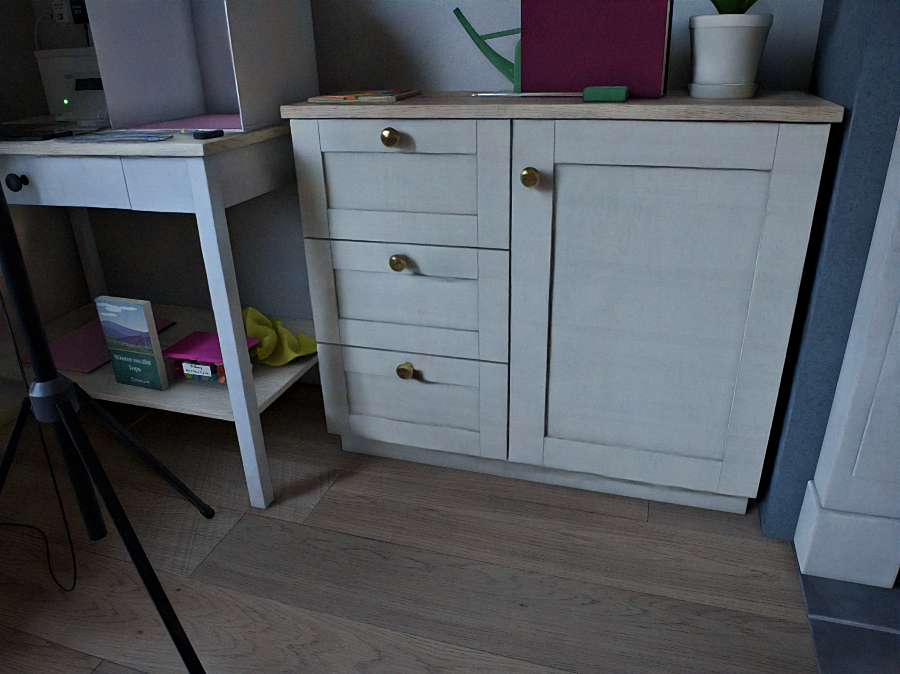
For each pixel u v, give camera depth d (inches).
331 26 56.52
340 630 41.68
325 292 51.53
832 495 41.79
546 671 38.46
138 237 72.49
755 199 39.65
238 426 50.05
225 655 40.07
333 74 58.21
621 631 40.95
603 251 43.83
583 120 40.57
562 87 44.39
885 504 40.93
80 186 45.75
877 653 38.37
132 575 46.49
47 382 33.98
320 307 52.25
